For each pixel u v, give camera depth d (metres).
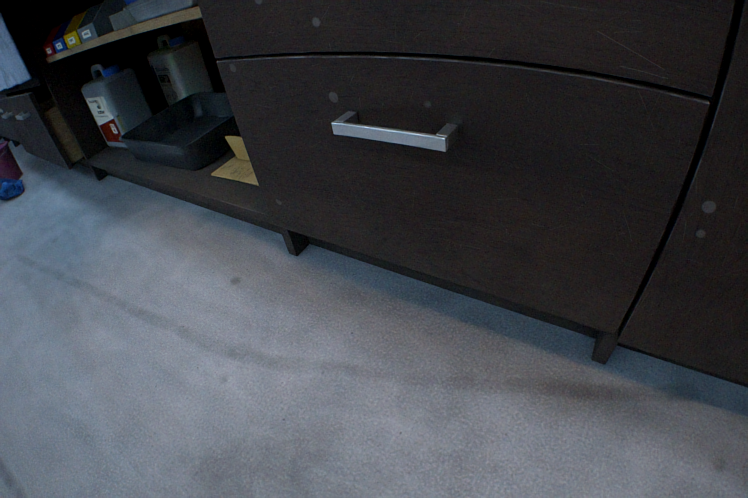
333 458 0.448
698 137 0.239
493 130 0.340
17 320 0.704
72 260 0.842
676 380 0.442
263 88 0.455
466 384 0.500
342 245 0.591
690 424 0.394
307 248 0.746
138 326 0.649
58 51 0.807
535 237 0.393
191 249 0.797
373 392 0.510
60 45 0.774
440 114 0.358
